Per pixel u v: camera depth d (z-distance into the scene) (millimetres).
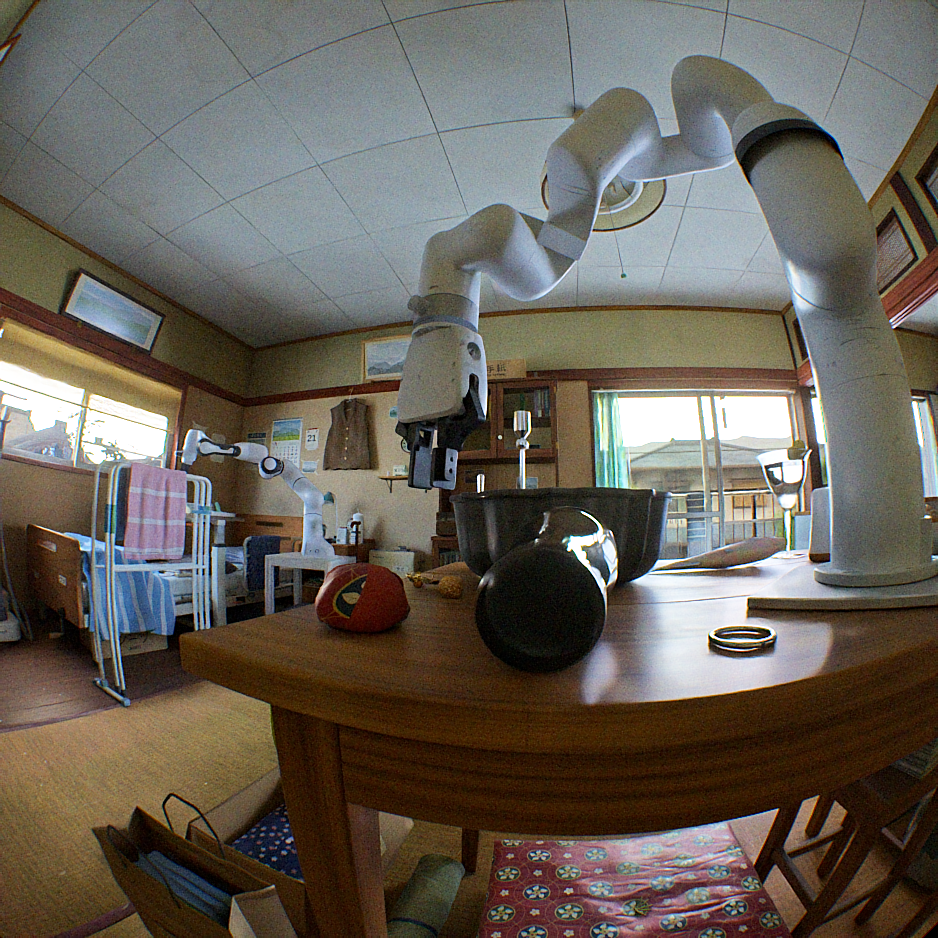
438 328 430
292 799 175
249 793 530
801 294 248
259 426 3495
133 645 1480
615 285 2614
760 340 2581
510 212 379
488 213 385
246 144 1342
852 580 193
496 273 436
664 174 425
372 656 181
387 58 1011
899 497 176
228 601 2148
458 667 170
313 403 3383
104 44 484
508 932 287
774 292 2322
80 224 1467
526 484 2818
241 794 510
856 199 152
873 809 157
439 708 134
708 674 134
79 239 1588
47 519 1594
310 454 3307
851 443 215
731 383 2595
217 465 3213
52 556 1265
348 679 148
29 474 1479
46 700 744
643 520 361
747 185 1440
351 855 161
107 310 1955
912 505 169
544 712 126
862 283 186
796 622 177
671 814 129
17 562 1330
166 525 1408
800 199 185
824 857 269
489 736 128
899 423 181
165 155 1250
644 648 183
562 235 429
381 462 3139
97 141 970
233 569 2270
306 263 2393
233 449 2036
